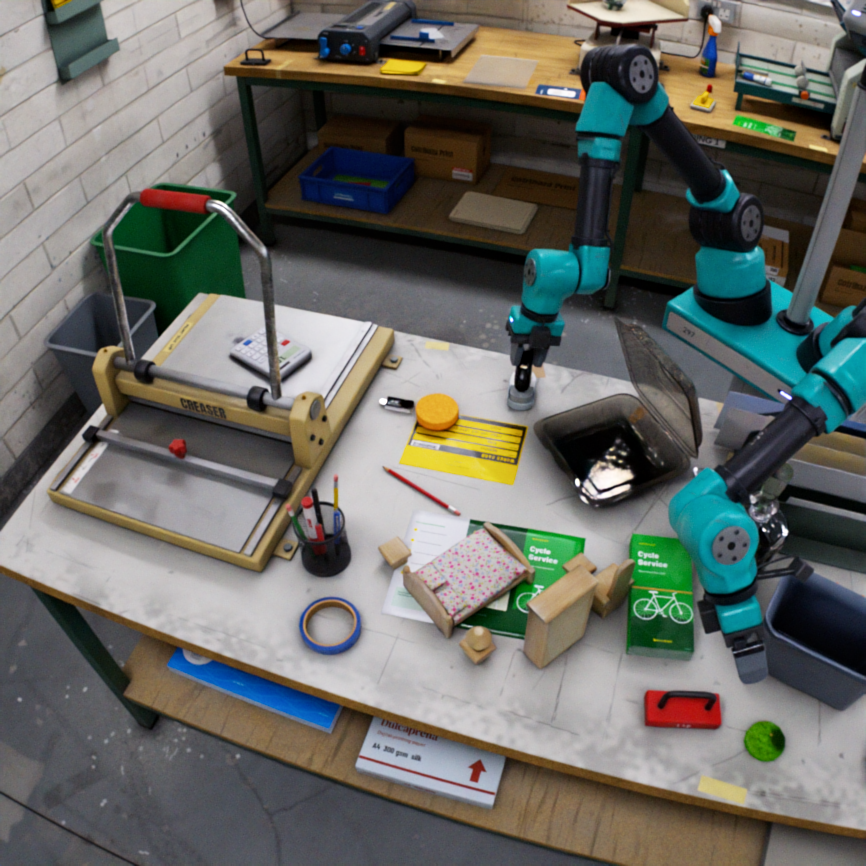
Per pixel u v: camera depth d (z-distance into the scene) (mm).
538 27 2950
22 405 2288
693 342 1687
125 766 1765
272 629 1167
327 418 1354
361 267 3198
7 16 1764
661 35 2811
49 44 1957
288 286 3110
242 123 3110
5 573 1256
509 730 1058
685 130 1393
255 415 1319
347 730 1636
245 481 1304
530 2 2881
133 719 1854
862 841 1401
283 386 1473
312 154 3467
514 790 1543
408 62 2620
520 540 1284
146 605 1191
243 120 2879
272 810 1708
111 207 2471
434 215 3072
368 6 2786
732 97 2499
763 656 918
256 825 1681
